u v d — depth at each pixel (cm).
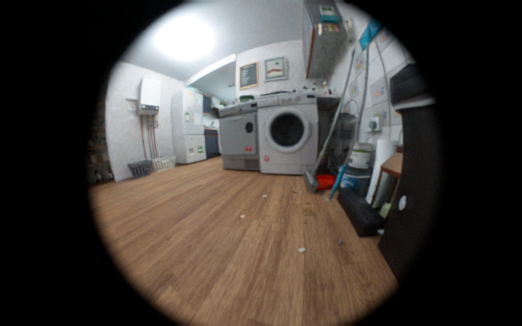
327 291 12.3
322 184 74.2
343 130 66.9
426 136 6.6
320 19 34.3
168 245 22.8
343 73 65.0
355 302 7.3
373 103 40.4
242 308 10.4
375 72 29.7
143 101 94.0
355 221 29.5
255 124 106.9
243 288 15.3
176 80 161.3
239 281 17.1
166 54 80.9
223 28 74.0
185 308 7.2
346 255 20.2
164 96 146.3
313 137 82.5
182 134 170.6
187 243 26.2
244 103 104.0
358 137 61.6
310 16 35.6
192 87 196.6
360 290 9.3
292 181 86.2
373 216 23.9
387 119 32.2
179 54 94.8
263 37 101.8
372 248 18.5
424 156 7.5
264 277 18.5
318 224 36.4
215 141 279.3
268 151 101.1
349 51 43.3
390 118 30.0
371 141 48.8
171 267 15.8
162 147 166.4
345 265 17.3
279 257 24.6
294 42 106.5
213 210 48.5
